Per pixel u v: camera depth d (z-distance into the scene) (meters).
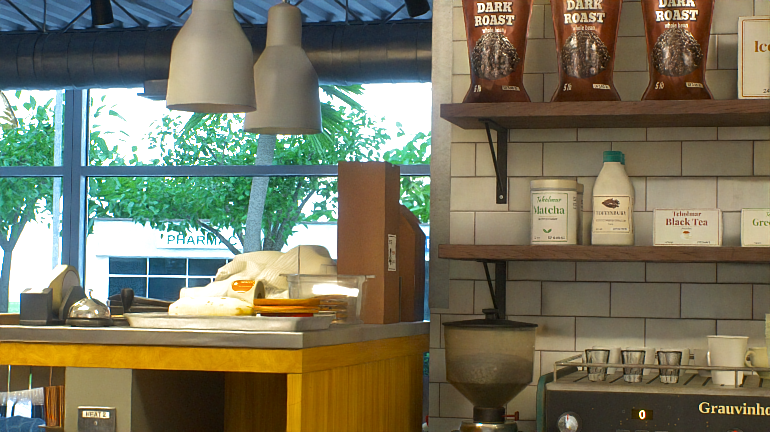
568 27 3.288
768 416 2.841
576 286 3.471
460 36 3.563
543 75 3.512
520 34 3.329
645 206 3.443
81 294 2.919
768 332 2.972
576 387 2.933
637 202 3.447
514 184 3.516
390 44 6.384
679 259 3.162
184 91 2.898
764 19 3.172
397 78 6.439
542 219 3.271
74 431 2.707
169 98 2.927
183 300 2.852
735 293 3.385
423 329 3.489
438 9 3.577
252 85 2.951
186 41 2.913
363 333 2.989
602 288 3.457
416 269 3.491
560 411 2.935
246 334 2.638
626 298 3.443
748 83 3.174
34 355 2.737
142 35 6.702
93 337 2.707
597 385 2.926
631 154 3.454
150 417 2.767
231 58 2.909
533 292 3.494
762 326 3.368
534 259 3.258
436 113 3.567
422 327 3.480
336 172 8.851
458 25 3.565
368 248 3.214
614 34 3.296
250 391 3.115
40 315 2.774
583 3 3.283
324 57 6.452
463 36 3.561
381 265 3.205
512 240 3.512
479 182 3.537
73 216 9.239
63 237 9.249
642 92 3.455
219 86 2.892
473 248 3.268
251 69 2.954
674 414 2.883
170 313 2.865
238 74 2.915
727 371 2.977
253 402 3.112
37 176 9.384
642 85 3.455
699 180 3.415
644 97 3.279
